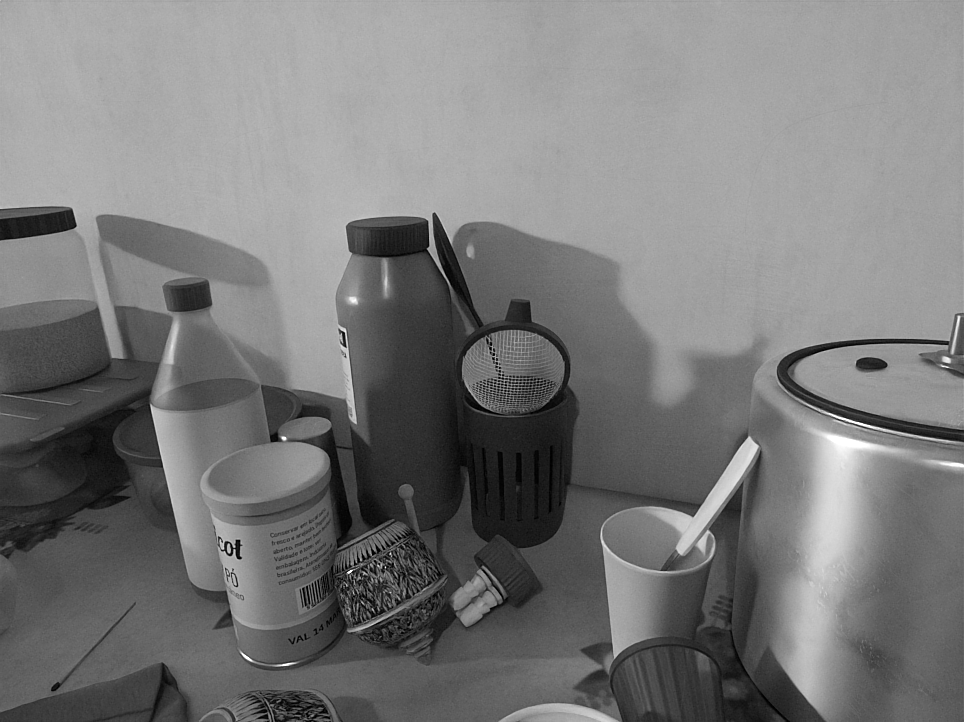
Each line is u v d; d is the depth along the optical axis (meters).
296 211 0.722
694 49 0.533
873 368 0.399
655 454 0.661
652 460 0.665
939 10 0.470
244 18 0.669
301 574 0.475
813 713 0.403
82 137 0.798
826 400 0.373
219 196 0.753
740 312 0.587
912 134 0.499
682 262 0.591
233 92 0.702
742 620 0.463
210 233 0.775
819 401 0.373
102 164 0.801
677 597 0.432
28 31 0.775
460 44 0.599
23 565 0.627
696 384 0.623
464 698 0.463
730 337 0.597
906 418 0.347
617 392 0.654
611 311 0.630
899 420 0.343
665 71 0.546
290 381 0.805
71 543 0.658
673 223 0.583
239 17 0.670
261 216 0.741
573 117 0.584
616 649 0.480
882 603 0.356
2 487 0.708
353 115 0.660
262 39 0.669
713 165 0.556
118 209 0.815
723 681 0.469
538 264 0.641
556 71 0.577
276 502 0.446
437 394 0.617
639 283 0.611
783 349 0.584
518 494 0.686
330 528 0.496
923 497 0.330
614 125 0.574
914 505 0.334
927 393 0.363
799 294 0.564
